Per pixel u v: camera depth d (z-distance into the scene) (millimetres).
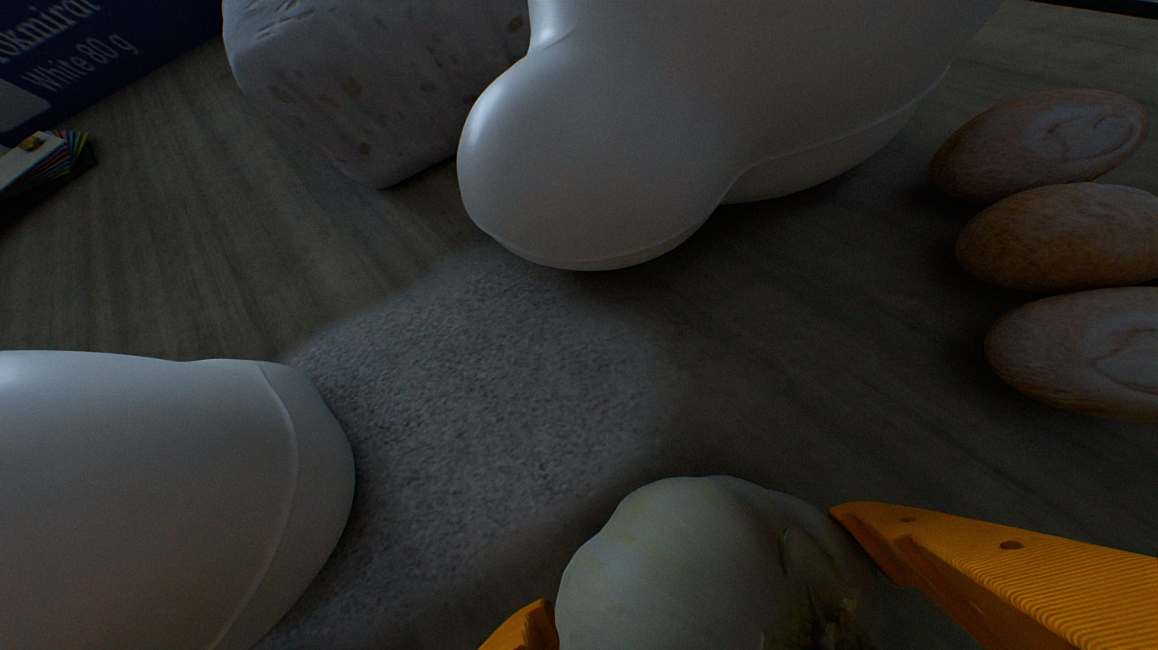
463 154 59
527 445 77
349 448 80
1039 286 58
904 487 60
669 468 69
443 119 109
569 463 73
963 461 59
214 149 173
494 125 51
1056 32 90
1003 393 62
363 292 108
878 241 78
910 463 61
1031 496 56
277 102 89
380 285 108
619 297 87
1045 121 58
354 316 105
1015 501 56
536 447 76
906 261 75
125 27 225
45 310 147
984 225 61
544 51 51
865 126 59
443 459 80
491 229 67
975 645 50
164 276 137
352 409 92
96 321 135
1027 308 55
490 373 86
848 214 82
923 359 67
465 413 84
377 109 100
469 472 78
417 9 85
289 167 150
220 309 121
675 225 58
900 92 53
